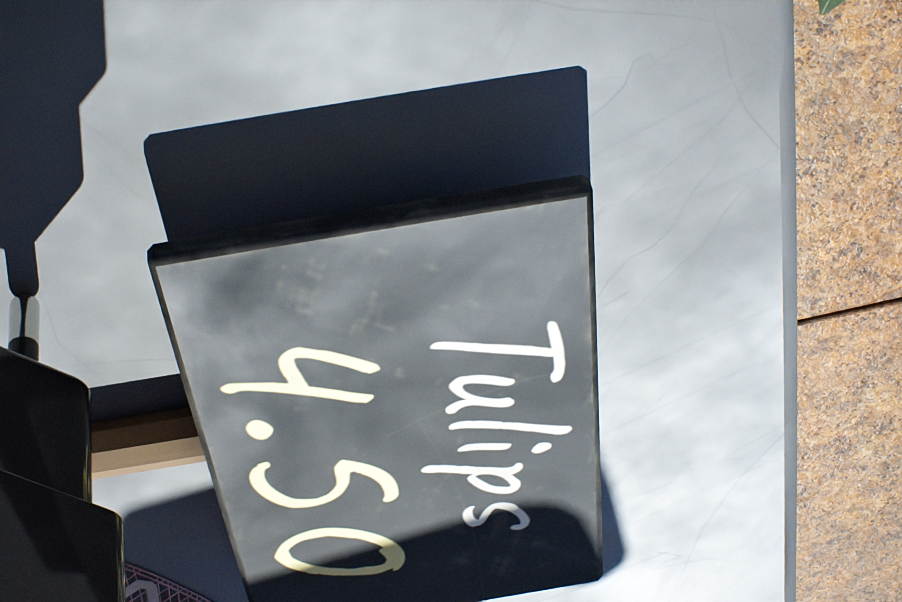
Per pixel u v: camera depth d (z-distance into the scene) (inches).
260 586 10.32
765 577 11.91
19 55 7.86
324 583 10.39
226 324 8.66
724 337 10.00
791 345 10.25
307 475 9.62
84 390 8.31
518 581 10.66
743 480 11.04
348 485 9.73
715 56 8.46
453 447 9.62
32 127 8.18
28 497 7.56
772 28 8.38
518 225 8.45
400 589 10.54
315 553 10.16
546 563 10.56
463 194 8.40
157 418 9.64
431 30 8.11
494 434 9.59
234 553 10.11
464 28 8.13
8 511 7.43
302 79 8.21
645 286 9.59
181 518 10.51
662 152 8.88
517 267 8.66
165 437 9.57
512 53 8.28
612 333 9.84
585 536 10.42
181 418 9.60
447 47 8.20
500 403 9.40
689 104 8.67
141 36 7.89
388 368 9.07
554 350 9.15
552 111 8.58
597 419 9.67
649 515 11.17
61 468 7.88
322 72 8.20
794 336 10.23
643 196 9.09
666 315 9.79
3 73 7.92
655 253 9.42
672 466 10.82
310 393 9.13
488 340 9.02
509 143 8.69
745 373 10.27
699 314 9.83
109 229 8.73
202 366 8.86
